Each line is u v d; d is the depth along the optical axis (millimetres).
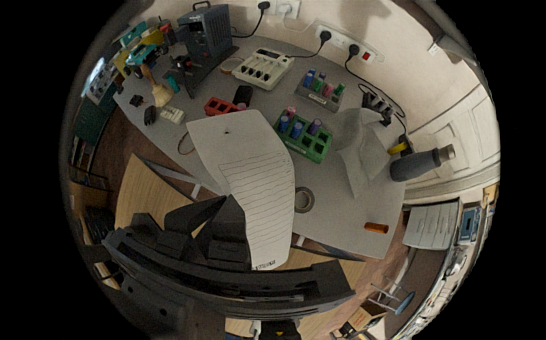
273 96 354
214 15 221
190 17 191
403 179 287
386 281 932
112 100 962
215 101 304
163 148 283
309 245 1048
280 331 143
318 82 306
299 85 338
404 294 589
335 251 474
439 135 428
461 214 356
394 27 179
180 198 319
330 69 422
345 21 268
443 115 268
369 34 265
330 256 326
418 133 452
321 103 356
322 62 429
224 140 180
